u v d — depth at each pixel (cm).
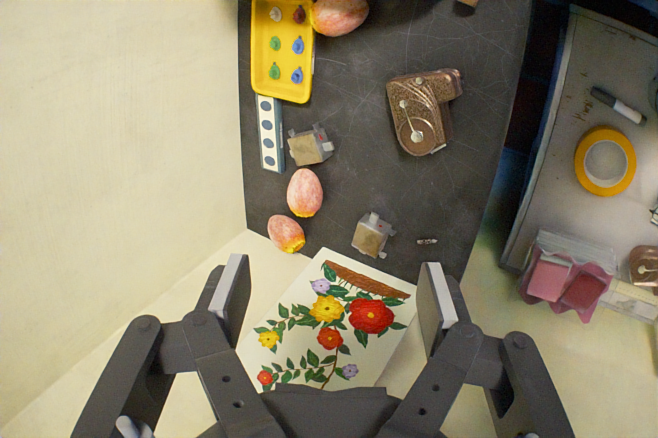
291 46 53.5
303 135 56.9
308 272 65.0
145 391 9.7
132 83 44.2
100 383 8.8
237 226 76.2
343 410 9.2
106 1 35.4
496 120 43.9
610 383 47.7
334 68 52.2
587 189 52.0
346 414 9.1
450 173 50.6
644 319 55.6
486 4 37.7
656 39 37.0
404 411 8.5
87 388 43.9
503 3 36.6
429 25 42.6
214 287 14.1
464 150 48.0
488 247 78.6
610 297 58.7
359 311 58.8
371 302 60.1
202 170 62.3
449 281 15.0
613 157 49.3
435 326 12.9
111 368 9.3
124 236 51.2
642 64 40.2
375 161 55.9
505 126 44.1
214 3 50.8
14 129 30.8
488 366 11.3
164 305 60.3
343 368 51.2
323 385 49.1
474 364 11.4
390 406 9.3
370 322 57.2
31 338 38.2
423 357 55.5
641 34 38.2
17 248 34.7
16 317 35.6
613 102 44.5
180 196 59.6
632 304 56.0
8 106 29.1
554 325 60.1
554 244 56.9
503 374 11.2
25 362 37.3
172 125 53.2
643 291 53.7
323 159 57.3
